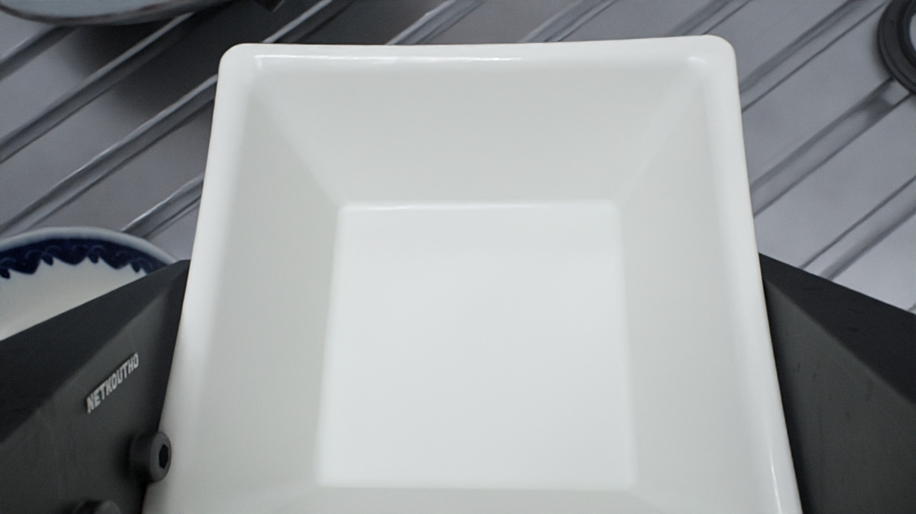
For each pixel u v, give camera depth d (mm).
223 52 334
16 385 76
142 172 322
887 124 300
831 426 84
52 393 75
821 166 297
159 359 101
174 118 334
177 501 95
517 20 326
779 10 317
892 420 72
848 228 290
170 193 318
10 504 67
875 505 76
